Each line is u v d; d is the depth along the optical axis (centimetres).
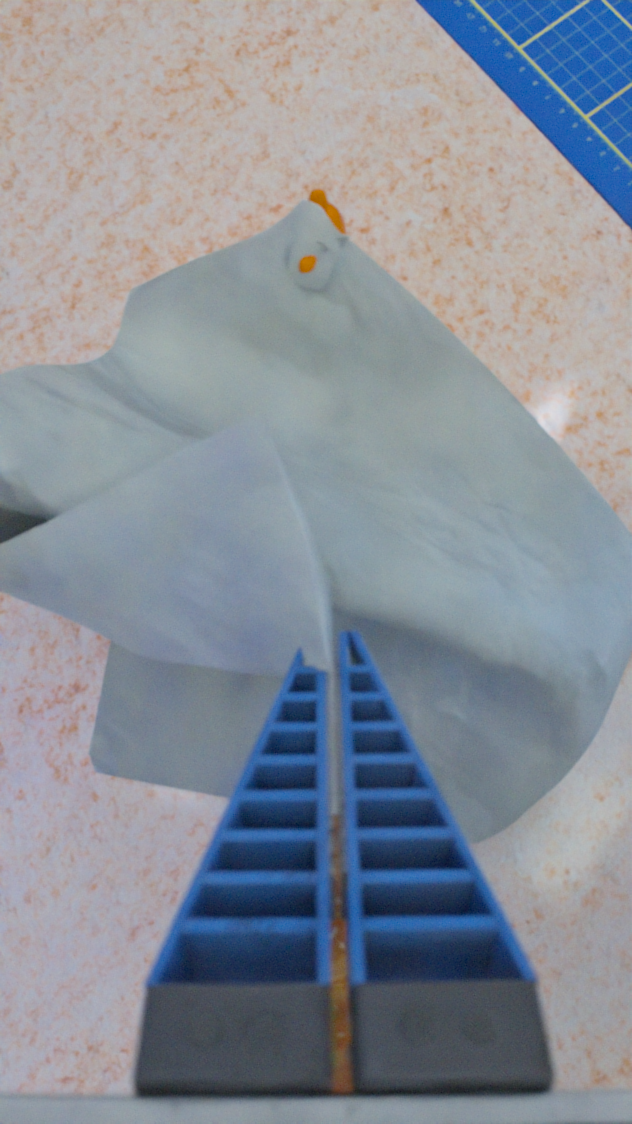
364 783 14.7
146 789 35.7
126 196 40.2
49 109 41.3
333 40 40.6
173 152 40.3
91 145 40.8
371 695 15.7
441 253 38.3
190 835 35.3
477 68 39.7
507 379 37.2
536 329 37.4
